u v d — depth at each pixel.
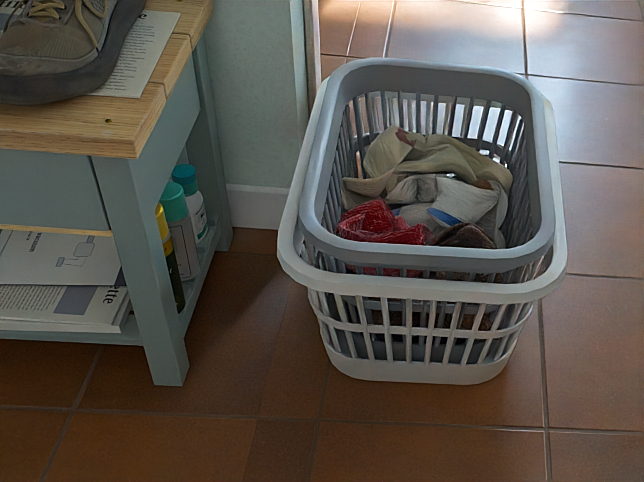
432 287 1.066
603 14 2.279
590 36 2.176
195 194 1.268
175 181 1.236
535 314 1.424
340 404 1.234
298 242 1.132
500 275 1.247
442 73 1.393
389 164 1.347
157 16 1.093
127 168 0.946
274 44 1.248
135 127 0.924
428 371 1.251
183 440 1.154
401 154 1.348
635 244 1.596
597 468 1.218
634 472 1.222
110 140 0.906
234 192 1.417
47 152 0.923
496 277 1.248
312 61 1.372
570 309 1.445
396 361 1.229
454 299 1.078
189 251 1.223
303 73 1.363
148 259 1.043
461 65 1.402
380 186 1.317
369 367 1.237
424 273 1.112
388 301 1.160
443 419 1.241
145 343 1.149
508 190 1.412
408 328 1.156
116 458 1.120
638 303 1.480
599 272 1.524
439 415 1.245
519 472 1.194
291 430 1.190
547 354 1.363
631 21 2.273
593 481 1.201
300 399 1.231
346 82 1.343
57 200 0.970
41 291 1.174
